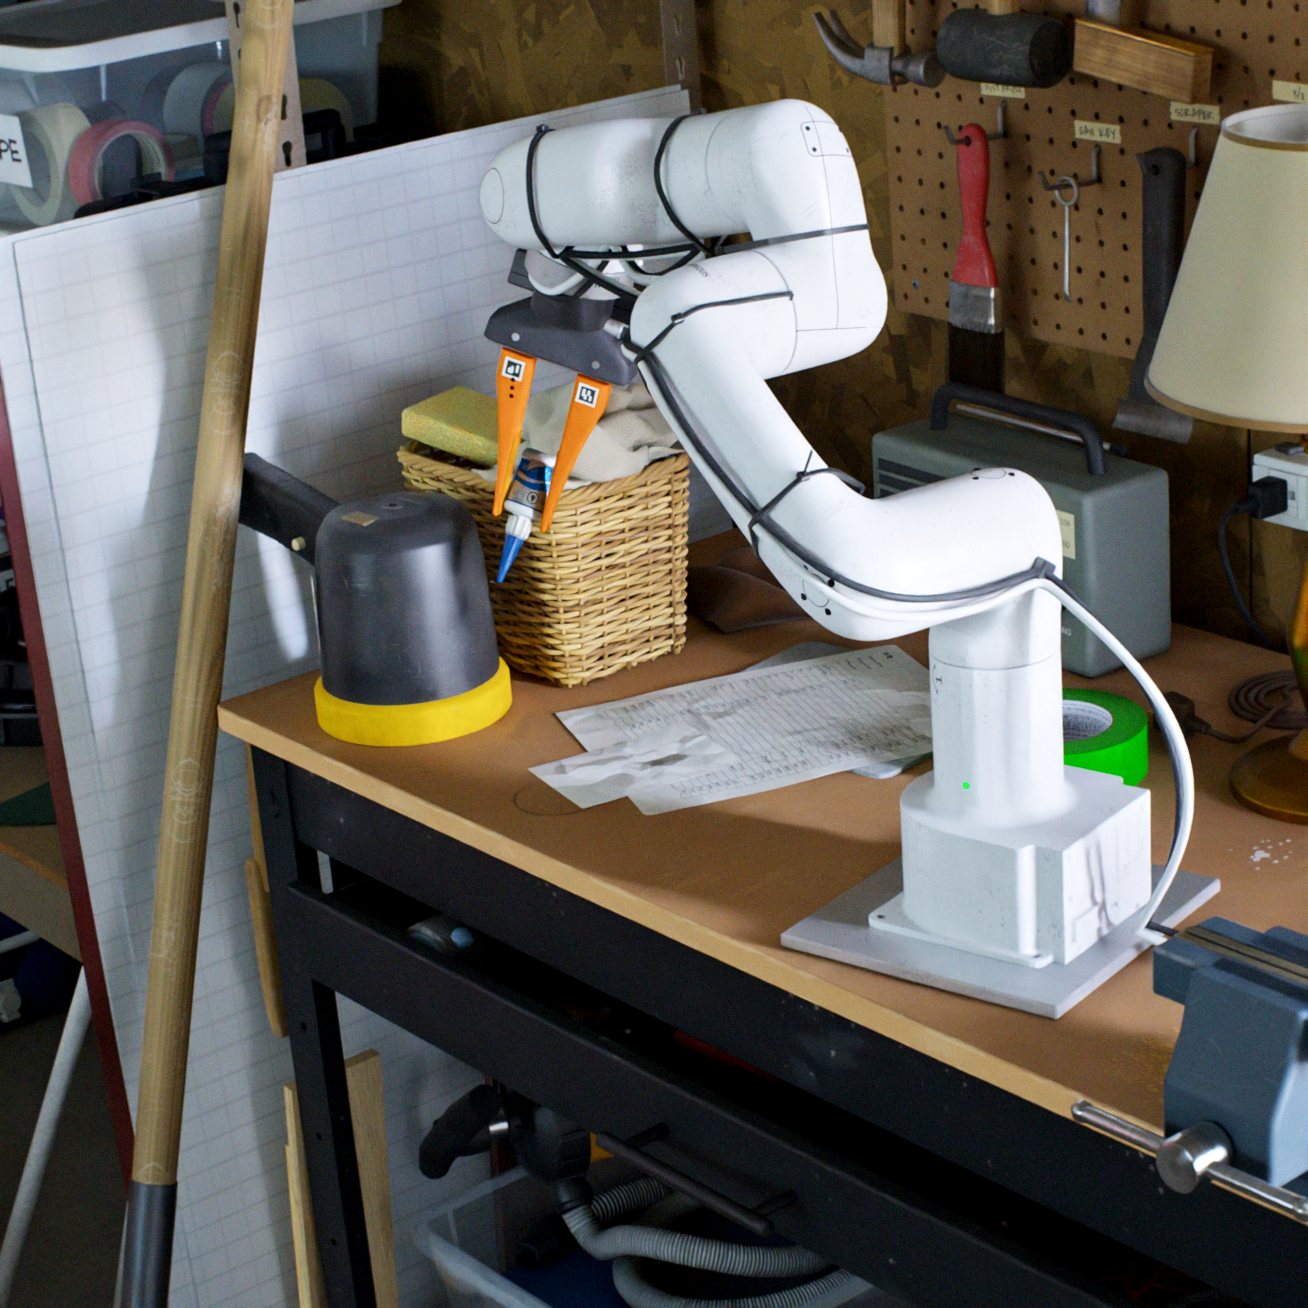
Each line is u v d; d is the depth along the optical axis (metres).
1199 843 1.964
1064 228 2.379
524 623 2.449
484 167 2.529
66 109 2.838
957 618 1.799
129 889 2.434
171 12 2.900
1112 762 2.039
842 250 1.839
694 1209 2.617
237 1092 2.539
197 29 2.771
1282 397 1.831
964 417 2.397
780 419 1.744
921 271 2.523
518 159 1.976
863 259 1.850
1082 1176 1.716
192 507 2.348
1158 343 1.939
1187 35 2.219
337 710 2.243
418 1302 2.709
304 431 2.463
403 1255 2.688
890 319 2.606
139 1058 2.477
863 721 2.197
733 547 2.609
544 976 2.289
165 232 2.345
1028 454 2.291
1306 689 1.996
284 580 2.477
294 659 2.498
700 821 2.062
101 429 2.341
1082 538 2.203
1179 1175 1.490
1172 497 2.403
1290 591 2.330
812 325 1.830
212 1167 2.536
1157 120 2.268
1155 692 1.720
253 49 2.325
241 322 2.333
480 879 2.144
